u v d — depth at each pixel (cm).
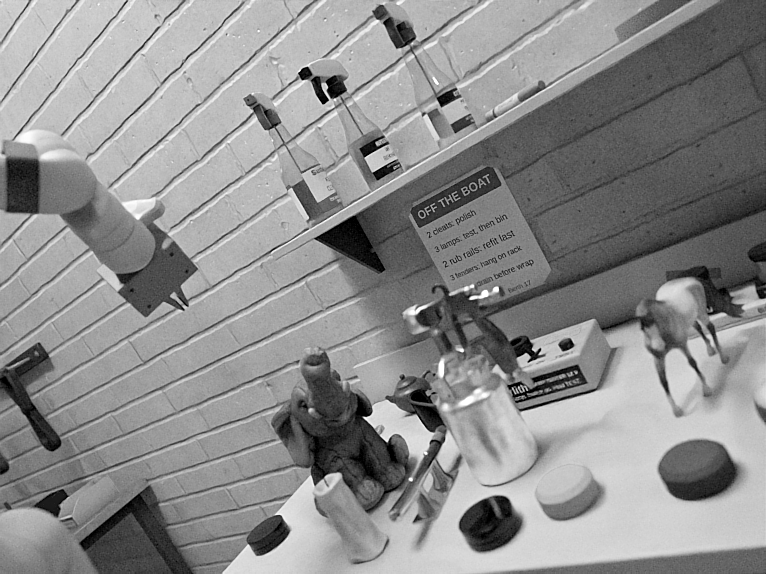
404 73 113.8
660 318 72.4
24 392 215.2
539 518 70.9
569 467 71.4
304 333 150.7
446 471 94.2
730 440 65.7
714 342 80.4
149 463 205.4
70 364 203.5
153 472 206.4
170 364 179.4
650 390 84.3
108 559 247.1
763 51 88.7
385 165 110.6
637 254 107.7
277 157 133.9
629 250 108.1
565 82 86.3
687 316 75.3
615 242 108.6
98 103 151.6
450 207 119.9
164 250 88.3
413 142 118.4
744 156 94.8
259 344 159.3
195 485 198.1
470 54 107.2
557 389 94.9
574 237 111.5
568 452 80.7
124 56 142.2
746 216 96.5
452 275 125.6
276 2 119.8
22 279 196.7
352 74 118.5
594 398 90.7
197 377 176.1
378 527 89.2
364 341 143.1
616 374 94.1
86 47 146.3
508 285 120.8
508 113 91.4
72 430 219.8
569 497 67.0
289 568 92.1
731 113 93.4
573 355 91.7
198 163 144.7
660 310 72.6
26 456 244.1
